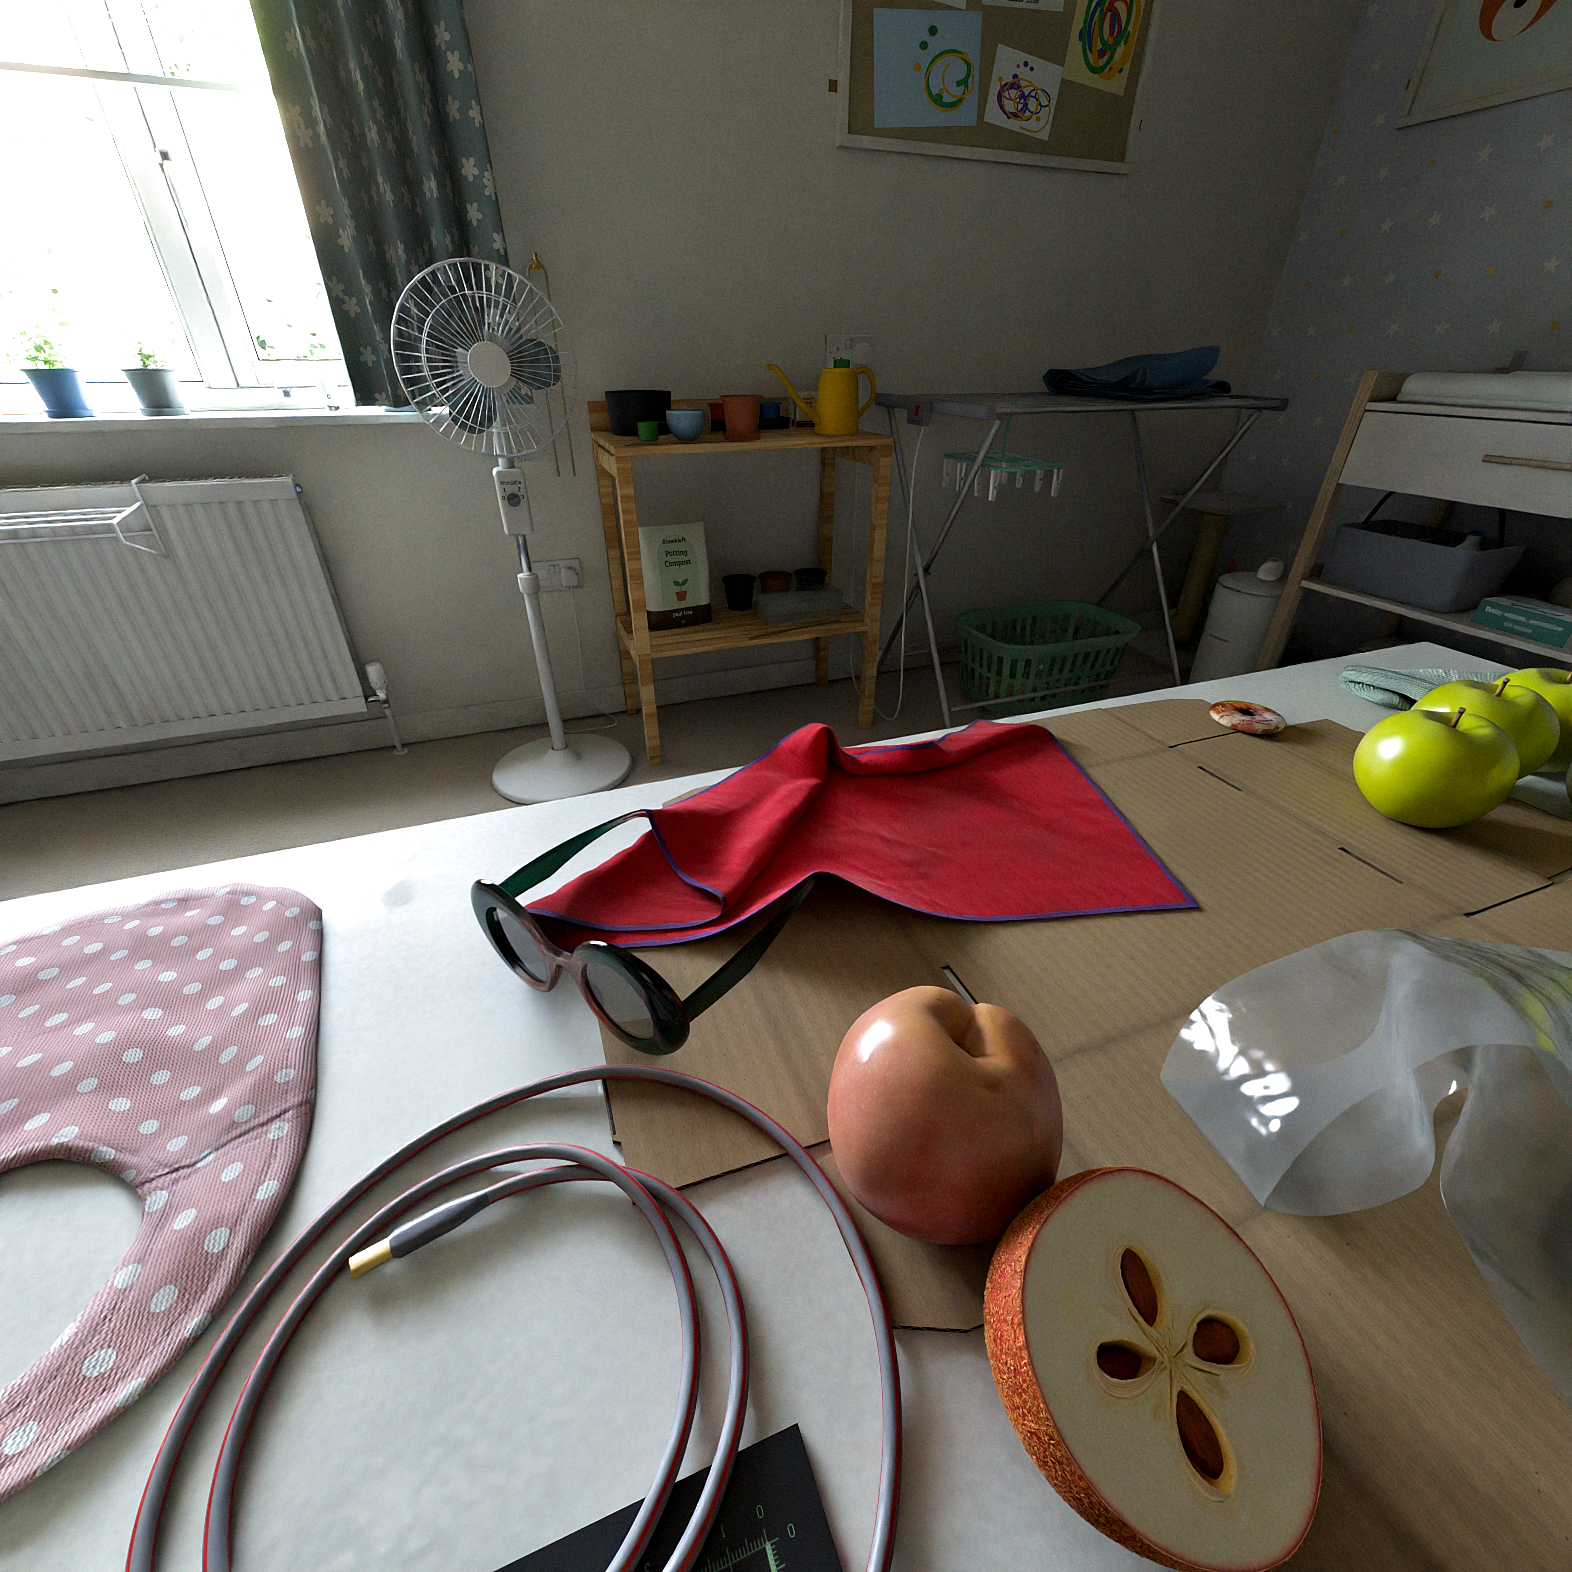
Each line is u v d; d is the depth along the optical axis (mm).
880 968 354
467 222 1546
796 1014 330
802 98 1715
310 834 1723
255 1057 307
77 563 1588
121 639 1687
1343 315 2254
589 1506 191
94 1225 252
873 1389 213
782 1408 209
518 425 1836
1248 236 2291
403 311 1586
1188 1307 190
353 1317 229
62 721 1726
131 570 1628
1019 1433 179
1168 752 546
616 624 2138
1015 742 556
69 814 1793
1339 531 1901
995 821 463
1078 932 377
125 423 1537
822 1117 286
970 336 2134
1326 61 2109
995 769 521
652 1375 216
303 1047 311
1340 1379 213
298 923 378
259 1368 212
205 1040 315
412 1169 270
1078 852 435
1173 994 341
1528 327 1866
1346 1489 193
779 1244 248
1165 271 2250
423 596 1953
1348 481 1829
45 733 1724
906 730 2204
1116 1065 307
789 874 415
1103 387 1955
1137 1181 207
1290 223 2321
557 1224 253
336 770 1984
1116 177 2059
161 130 1485
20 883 1562
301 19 1281
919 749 502
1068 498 2535
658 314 1826
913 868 421
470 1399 211
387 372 1563
